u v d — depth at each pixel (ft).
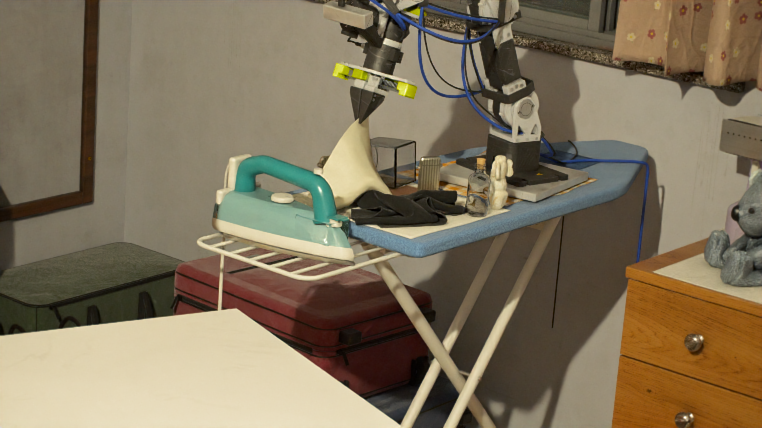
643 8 12.717
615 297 13.613
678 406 11.807
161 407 7.473
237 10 15.498
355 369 13.333
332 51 14.922
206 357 8.034
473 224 10.866
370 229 10.644
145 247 16.694
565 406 14.064
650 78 13.115
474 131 14.166
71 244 16.377
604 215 13.553
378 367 13.505
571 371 13.974
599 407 13.868
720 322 11.510
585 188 11.803
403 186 11.487
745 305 11.363
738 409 11.533
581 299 13.806
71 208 16.280
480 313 14.426
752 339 11.388
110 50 16.204
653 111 13.145
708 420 11.684
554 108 13.670
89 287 15.211
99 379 7.710
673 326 11.730
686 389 11.748
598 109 13.431
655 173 13.221
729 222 12.367
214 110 15.862
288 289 13.567
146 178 16.534
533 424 14.284
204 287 13.824
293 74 15.226
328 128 15.086
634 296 11.876
